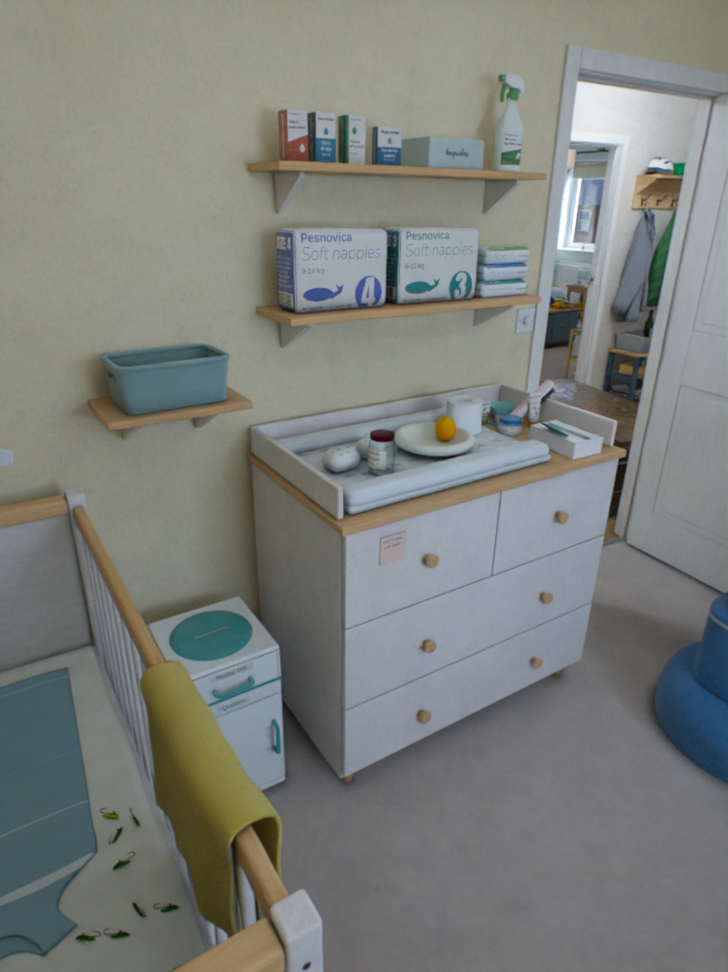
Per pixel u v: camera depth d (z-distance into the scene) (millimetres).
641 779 1954
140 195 1549
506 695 2139
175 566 1953
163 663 1032
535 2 1936
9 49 1325
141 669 1168
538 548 1946
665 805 1871
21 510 1519
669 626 2663
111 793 1287
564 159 2189
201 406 1609
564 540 2004
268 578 2021
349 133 1644
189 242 1647
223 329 1775
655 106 4874
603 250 5135
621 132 4782
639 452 3165
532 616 2057
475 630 1921
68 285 1534
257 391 1895
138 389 1509
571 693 2292
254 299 1792
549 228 2262
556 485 1884
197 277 1688
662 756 2036
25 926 1043
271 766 1877
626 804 1872
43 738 1403
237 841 770
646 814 1842
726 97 2475
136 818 1220
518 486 1775
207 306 1729
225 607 1886
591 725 2153
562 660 2253
